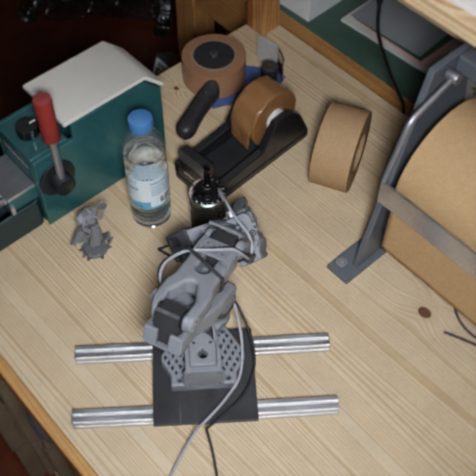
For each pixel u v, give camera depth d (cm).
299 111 140.8
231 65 139.5
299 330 115.8
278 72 145.3
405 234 107.5
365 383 111.0
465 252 97.6
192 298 98.2
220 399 106.8
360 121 121.3
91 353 111.3
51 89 117.3
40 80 118.4
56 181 117.0
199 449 105.5
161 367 109.5
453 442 105.9
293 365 112.6
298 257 123.1
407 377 111.5
